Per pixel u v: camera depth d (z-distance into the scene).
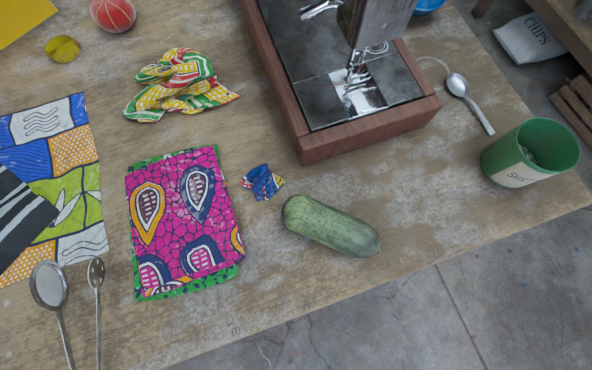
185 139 0.433
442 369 1.062
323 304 0.354
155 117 0.440
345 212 0.393
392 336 1.100
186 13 0.521
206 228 0.372
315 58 0.403
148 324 0.348
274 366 1.070
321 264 0.370
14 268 0.371
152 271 0.354
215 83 0.465
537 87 1.480
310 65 0.399
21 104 0.458
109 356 0.337
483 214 0.390
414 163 0.417
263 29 0.425
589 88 1.264
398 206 0.395
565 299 1.139
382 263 0.370
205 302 0.356
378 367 1.066
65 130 0.440
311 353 1.083
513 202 0.395
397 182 0.407
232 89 0.464
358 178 0.410
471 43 0.491
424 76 0.394
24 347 0.341
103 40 0.501
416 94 0.381
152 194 0.388
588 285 1.156
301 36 0.417
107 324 0.349
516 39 1.494
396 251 0.375
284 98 0.384
